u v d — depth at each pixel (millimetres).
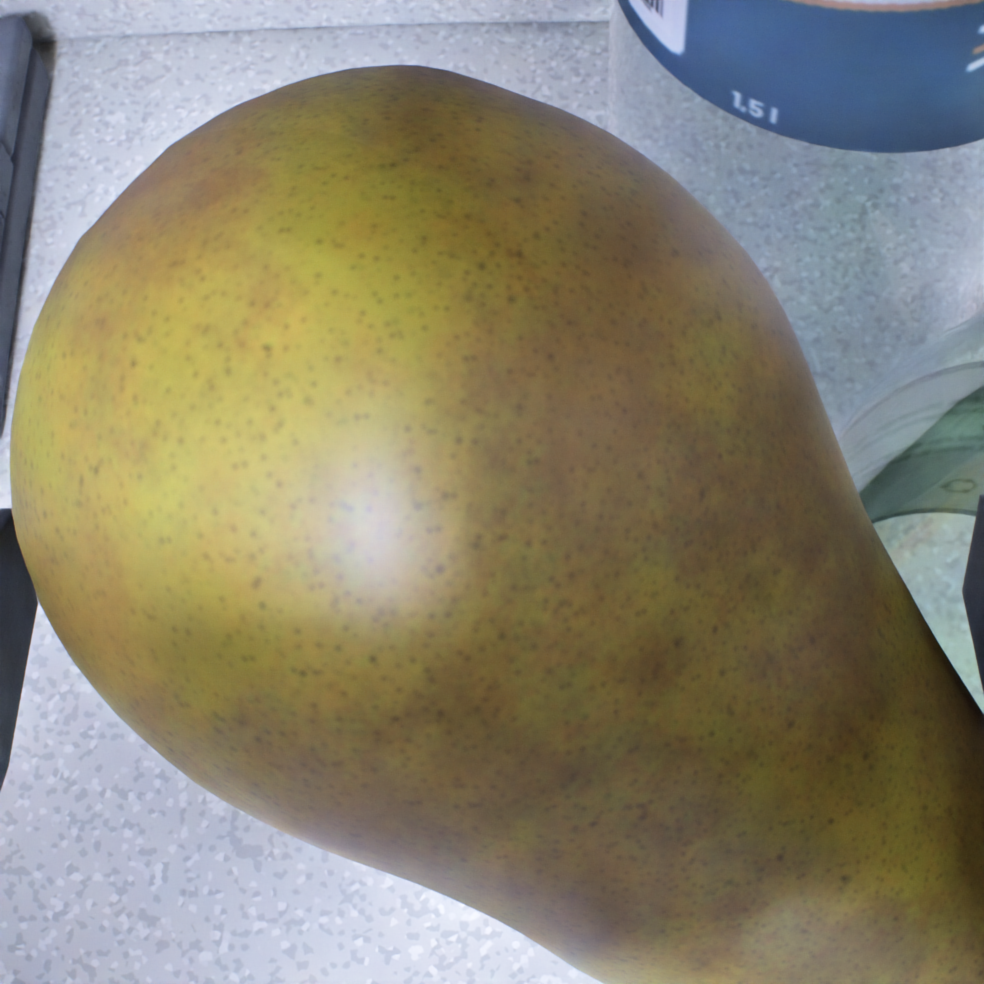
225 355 94
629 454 95
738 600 101
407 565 93
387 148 99
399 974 308
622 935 107
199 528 95
